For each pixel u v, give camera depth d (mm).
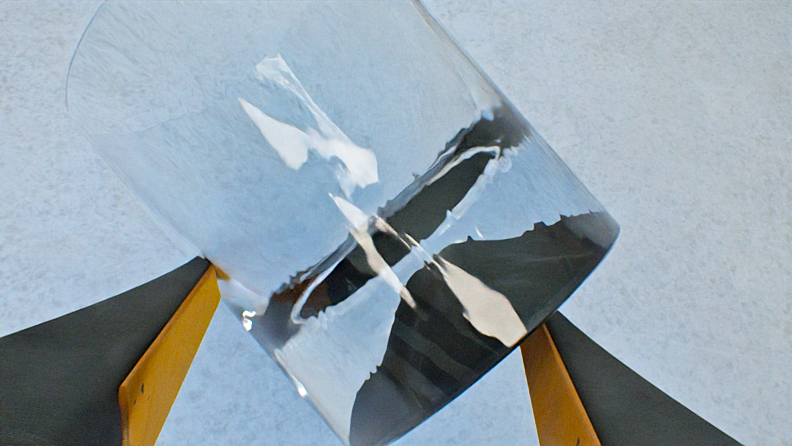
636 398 109
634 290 270
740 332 271
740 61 360
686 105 333
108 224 236
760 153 327
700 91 341
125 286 226
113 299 115
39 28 272
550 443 117
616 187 296
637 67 340
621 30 352
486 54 321
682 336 264
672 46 354
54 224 232
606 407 105
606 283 269
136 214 240
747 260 291
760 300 281
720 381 257
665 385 251
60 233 230
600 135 310
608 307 263
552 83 320
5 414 82
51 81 261
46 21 275
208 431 208
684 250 286
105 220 236
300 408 218
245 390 217
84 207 237
